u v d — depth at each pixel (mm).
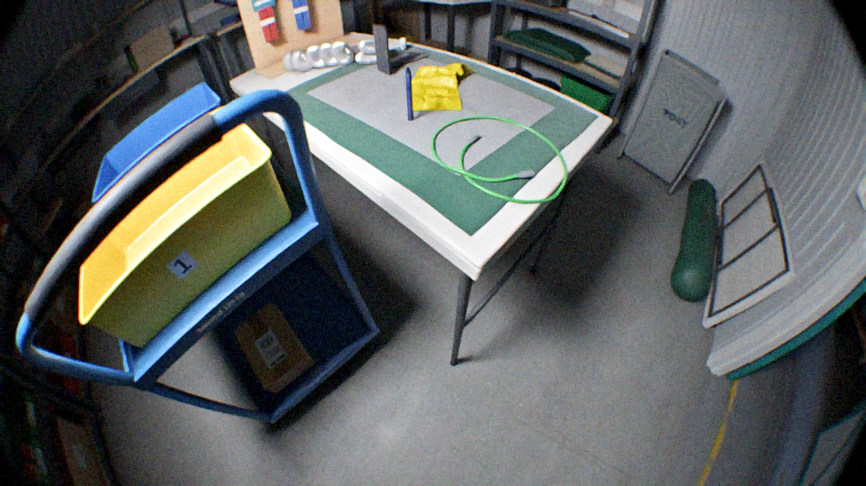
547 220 1377
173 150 172
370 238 1326
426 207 434
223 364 964
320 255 1275
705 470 584
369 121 577
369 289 1177
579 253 1262
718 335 916
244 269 420
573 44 1569
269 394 766
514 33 1630
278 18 750
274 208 426
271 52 825
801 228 488
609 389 898
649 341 990
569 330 1053
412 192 452
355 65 793
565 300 1129
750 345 632
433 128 555
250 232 413
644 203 1459
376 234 1338
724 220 1297
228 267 412
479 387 946
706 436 681
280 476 733
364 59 762
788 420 493
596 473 716
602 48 1593
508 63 2288
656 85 1168
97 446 484
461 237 402
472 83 688
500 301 1138
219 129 198
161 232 468
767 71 657
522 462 779
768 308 596
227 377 934
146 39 953
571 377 943
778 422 531
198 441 755
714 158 1375
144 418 749
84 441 434
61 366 123
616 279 1175
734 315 854
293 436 829
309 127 582
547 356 999
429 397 931
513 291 1162
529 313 1104
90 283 260
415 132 548
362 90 673
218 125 195
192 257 344
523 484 731
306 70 799
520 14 1856
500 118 570
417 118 579
